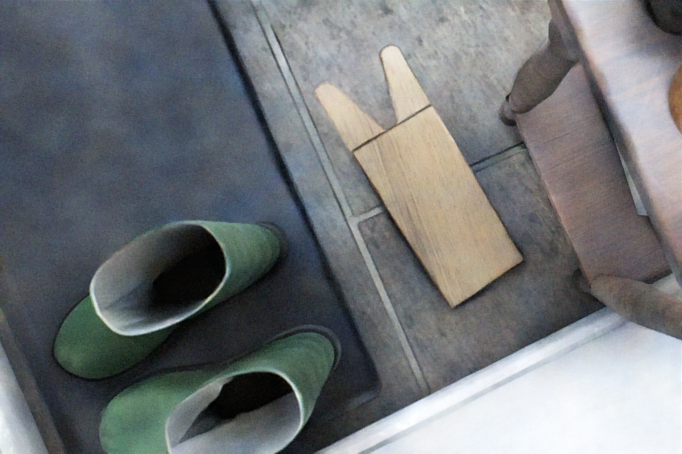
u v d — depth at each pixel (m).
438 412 1.135
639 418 0.790
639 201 1.094
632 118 0.488
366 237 1.210
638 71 0.492
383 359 1.198
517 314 1.244
